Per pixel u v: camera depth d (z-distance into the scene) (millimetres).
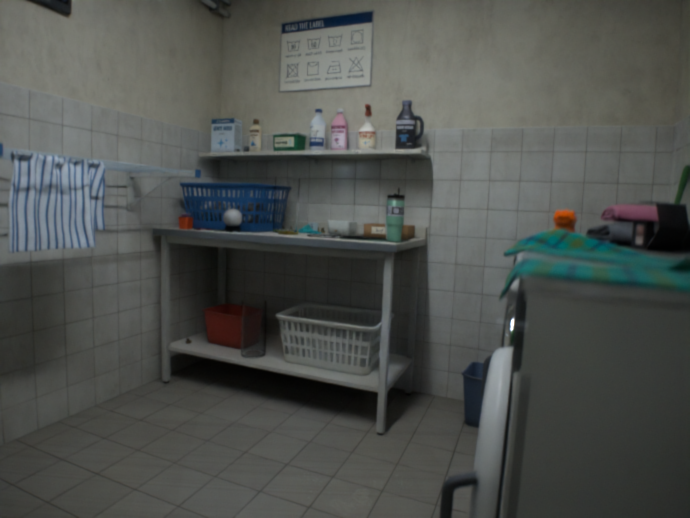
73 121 2021
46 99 1892
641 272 571
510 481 563
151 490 1587
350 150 2398
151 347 2567
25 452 1766
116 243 2297
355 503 1575
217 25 2898
